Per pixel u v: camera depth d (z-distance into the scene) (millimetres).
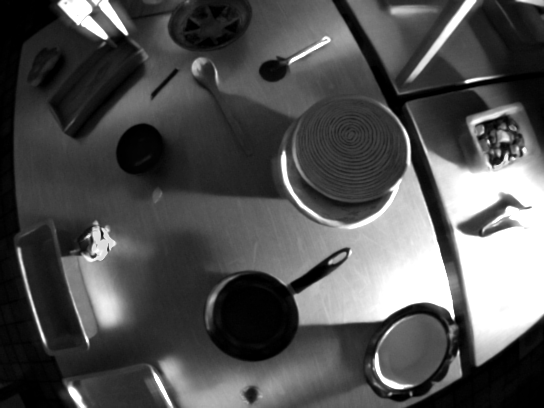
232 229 695
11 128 1710
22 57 777
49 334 602
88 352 666
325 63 734
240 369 660
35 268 644
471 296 663
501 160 635
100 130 729
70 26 779
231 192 703
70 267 641
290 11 755
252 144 714
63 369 660
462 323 1507
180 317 675
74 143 727
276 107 723
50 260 693
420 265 677
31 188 718
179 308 678
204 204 702
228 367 661
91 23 493
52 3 1847
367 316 667
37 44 780
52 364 1518
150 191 708
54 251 695
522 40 638
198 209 701
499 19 701
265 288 675
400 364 639
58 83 753
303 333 667
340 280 678
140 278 686
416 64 596
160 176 711
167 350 667
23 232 601
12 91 1749
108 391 652
